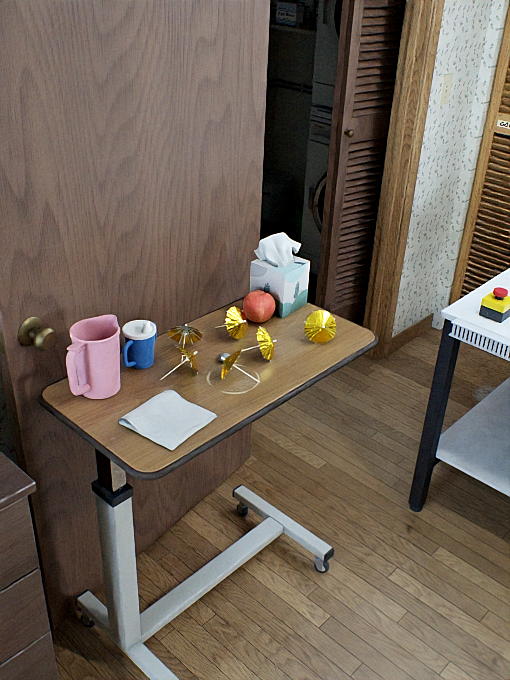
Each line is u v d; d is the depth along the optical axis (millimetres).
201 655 1918
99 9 1392
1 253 1392
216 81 1750
